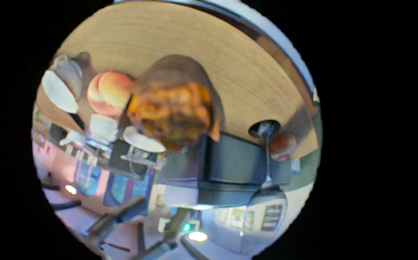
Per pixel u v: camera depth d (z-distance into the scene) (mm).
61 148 2850
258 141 224
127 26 69
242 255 1040
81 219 1569
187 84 72
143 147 215
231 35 68
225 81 117
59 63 66
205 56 95
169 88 70
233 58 89
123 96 120
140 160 280
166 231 64
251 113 153
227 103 148
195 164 188
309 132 133
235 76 107
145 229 2726
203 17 59
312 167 713
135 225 2819
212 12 469
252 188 185
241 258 899
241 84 114
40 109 260
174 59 84
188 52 95
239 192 227
